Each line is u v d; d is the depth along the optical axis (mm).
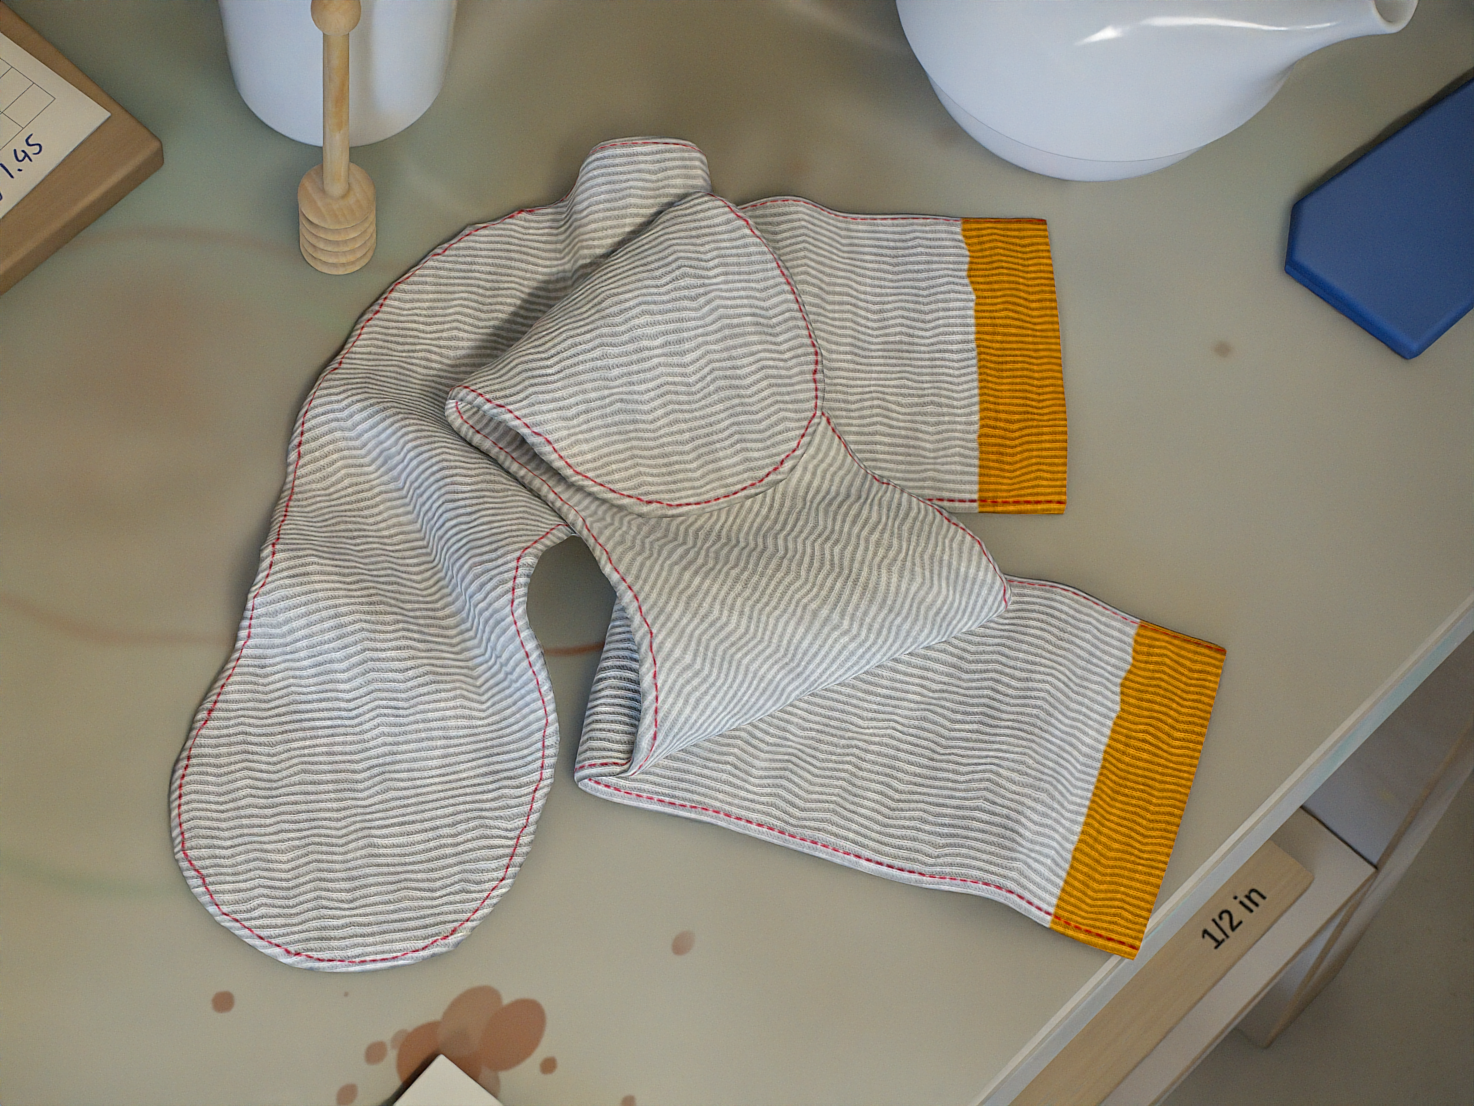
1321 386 949
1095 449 939
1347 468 938
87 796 888
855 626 888
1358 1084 1816
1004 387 939
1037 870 874
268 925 869
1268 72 909
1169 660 907
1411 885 1865
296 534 908
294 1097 855
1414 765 1528
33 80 966
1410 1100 1813
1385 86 991
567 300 920
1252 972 1583
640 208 938
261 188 968
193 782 885
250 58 943
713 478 908
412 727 889
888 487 917
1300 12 898
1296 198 975
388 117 958
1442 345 955
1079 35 904
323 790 885
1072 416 943
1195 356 952
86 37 988
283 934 868
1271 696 908
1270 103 988
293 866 876
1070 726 892
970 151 979
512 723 890
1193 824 892
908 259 957
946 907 880
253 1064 858
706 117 982
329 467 924
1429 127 976
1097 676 902
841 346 943
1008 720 891
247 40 935
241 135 976
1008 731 890
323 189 937
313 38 917
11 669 903
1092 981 873
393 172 972
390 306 947
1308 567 925
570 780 893
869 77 989
